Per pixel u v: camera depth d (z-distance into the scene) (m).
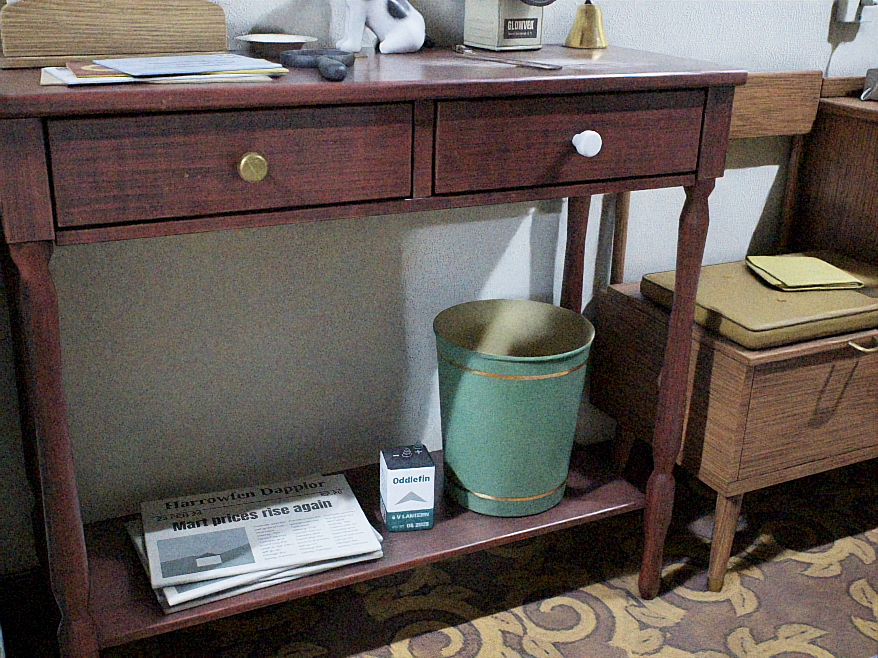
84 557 1.103
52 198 1.033
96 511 1.433
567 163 1.200
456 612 1.509
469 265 1.574
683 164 1.280
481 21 1.369
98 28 1.083
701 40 1.627
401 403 1.604
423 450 1.410
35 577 1.413
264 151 1.030
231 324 1.429
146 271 1.348
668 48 1.603
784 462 1.504
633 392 1.640
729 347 1.419
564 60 1.284
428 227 1.518
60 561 1.085
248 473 1.523
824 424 1.516
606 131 1.210
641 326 1.597
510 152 1.160
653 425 1.604
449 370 1.393
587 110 1.188
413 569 1.609
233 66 1.034
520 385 1.348
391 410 1.600
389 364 1.569
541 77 1.133
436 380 1.619
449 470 1.469
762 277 1.568
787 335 1.413
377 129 1.077
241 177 1.007
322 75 1.079
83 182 0.961
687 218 1.332
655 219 1.709
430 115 1.103
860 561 1.666
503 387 1.351
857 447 1.572
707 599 1.557
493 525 1.423
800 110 1.724
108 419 1.395
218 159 1.011
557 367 1.351
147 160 0.981
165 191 0.998
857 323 1.472
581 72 1.171
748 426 1.441
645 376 1.606
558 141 1.184
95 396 1.375
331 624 1.474
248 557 1.278
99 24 1.082
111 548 1.343
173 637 1.437
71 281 1.309
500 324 1.546
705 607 1.538
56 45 1.067
